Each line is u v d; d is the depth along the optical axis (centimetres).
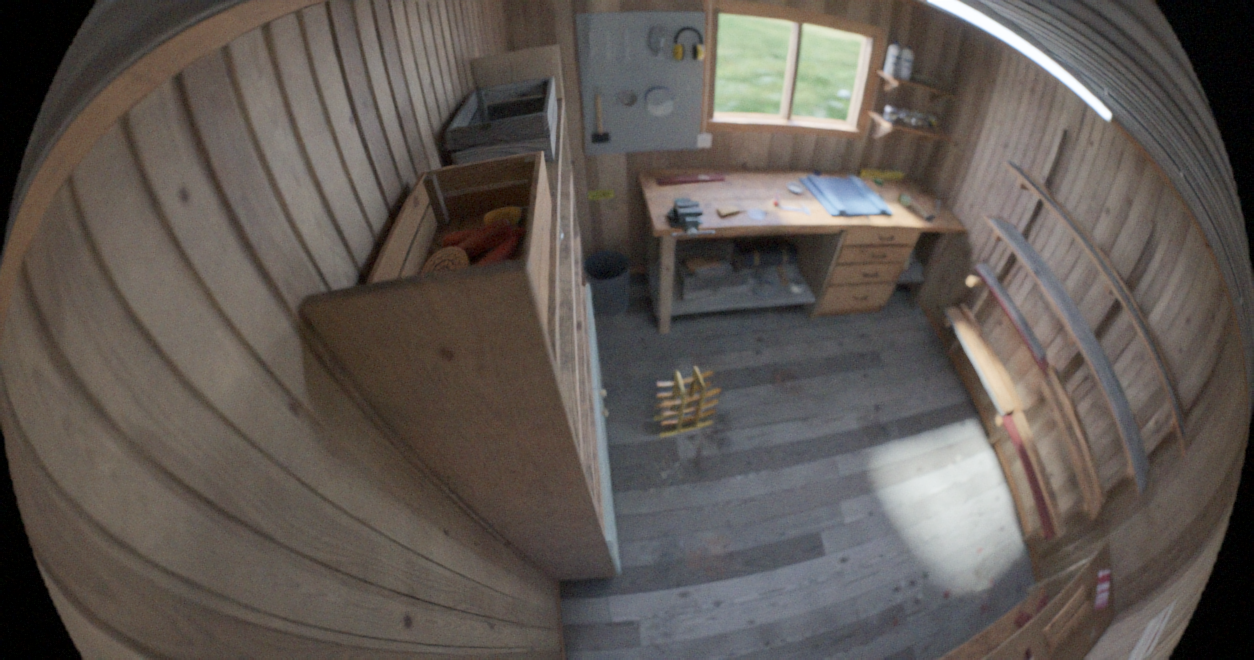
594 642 168.6
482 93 110.0
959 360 254.9
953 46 178.7
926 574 171.3
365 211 59.2
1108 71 15.1
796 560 189.5
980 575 161.5
